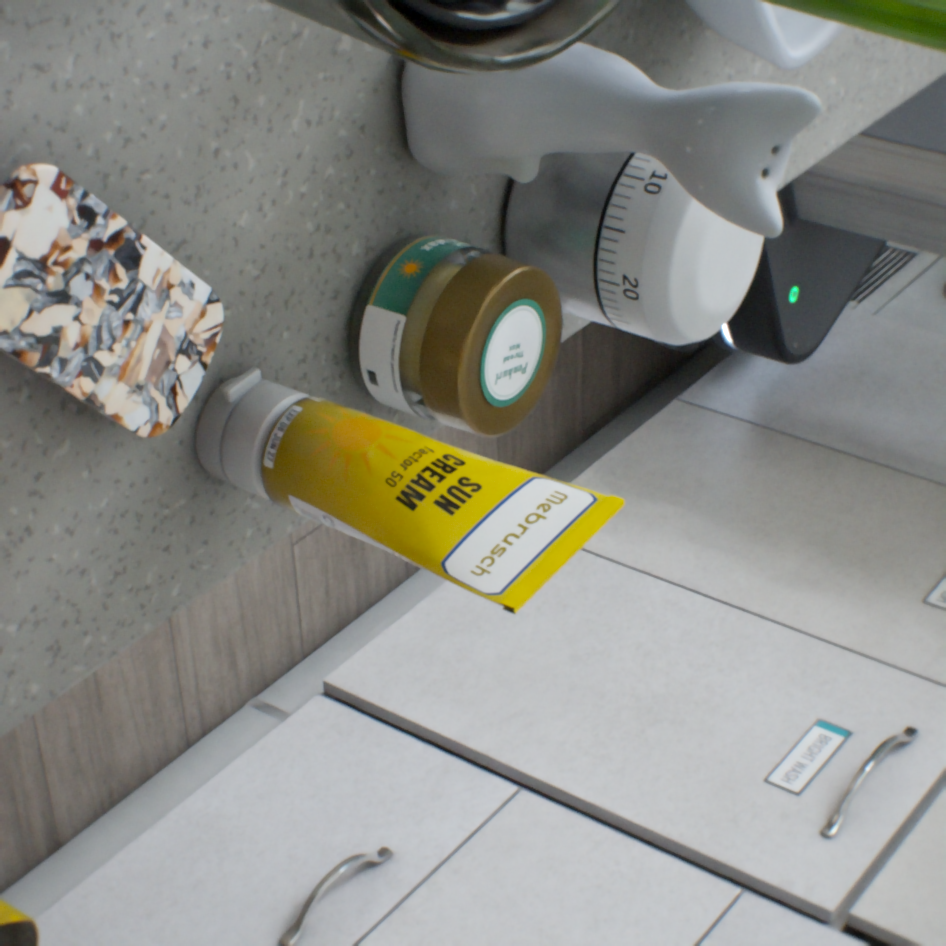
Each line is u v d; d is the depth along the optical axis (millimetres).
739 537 2250
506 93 492
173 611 501
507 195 571
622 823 1852
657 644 2080
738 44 590
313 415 471
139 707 1976
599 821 1922
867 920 1715
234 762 1936
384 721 2043
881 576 2172
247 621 2085
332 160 498
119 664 1929
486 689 2024
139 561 483
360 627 2241
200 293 449
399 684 2036
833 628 2092
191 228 462
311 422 469
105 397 433
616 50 596
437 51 311
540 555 441
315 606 2183
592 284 559
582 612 2135
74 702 1889
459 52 317
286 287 499
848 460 2387
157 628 1962
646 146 486
